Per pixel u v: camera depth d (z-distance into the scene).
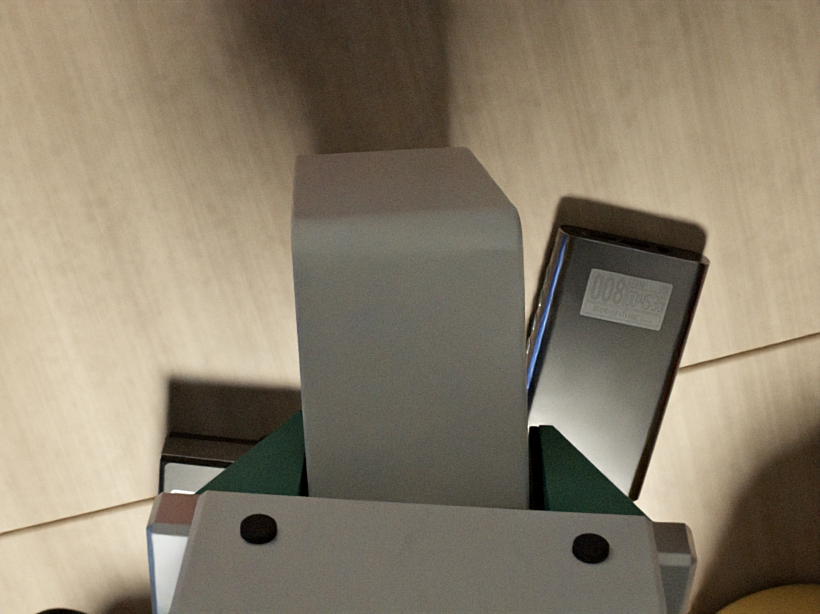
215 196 0.390
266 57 0.376
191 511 0.248
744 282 0.399
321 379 0.263
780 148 0.385
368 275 0.258
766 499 0.423
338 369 0.262
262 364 0.407
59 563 0.430
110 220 0.392
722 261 0.396
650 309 0.389
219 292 0.400
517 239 0.259
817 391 0.410
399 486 0.269
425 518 0.226
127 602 0.435
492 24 0.373
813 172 0.387
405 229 0.259
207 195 0.390
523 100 0.380
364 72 0.378
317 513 0.226
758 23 0.373
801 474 0.420
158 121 0.382
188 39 0.375
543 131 0.383
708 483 0.421
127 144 0.385
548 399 0.398
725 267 0.397
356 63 0.377
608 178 0.388
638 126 0.383
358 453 0.267
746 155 0.386
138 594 0.434
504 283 0.260
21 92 0.379
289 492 0.261
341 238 0.258
